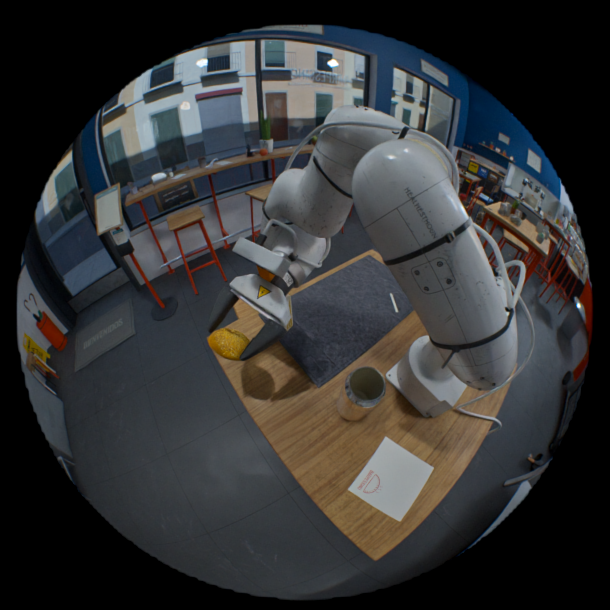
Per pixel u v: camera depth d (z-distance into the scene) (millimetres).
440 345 179
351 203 278
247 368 457
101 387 1381
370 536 241
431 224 122
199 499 968
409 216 127
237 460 1157
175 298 2025
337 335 504
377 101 2212
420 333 508
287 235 363
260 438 1256
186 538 760
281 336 334
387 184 124
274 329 330
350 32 1024
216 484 1046
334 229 308
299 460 339
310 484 311
